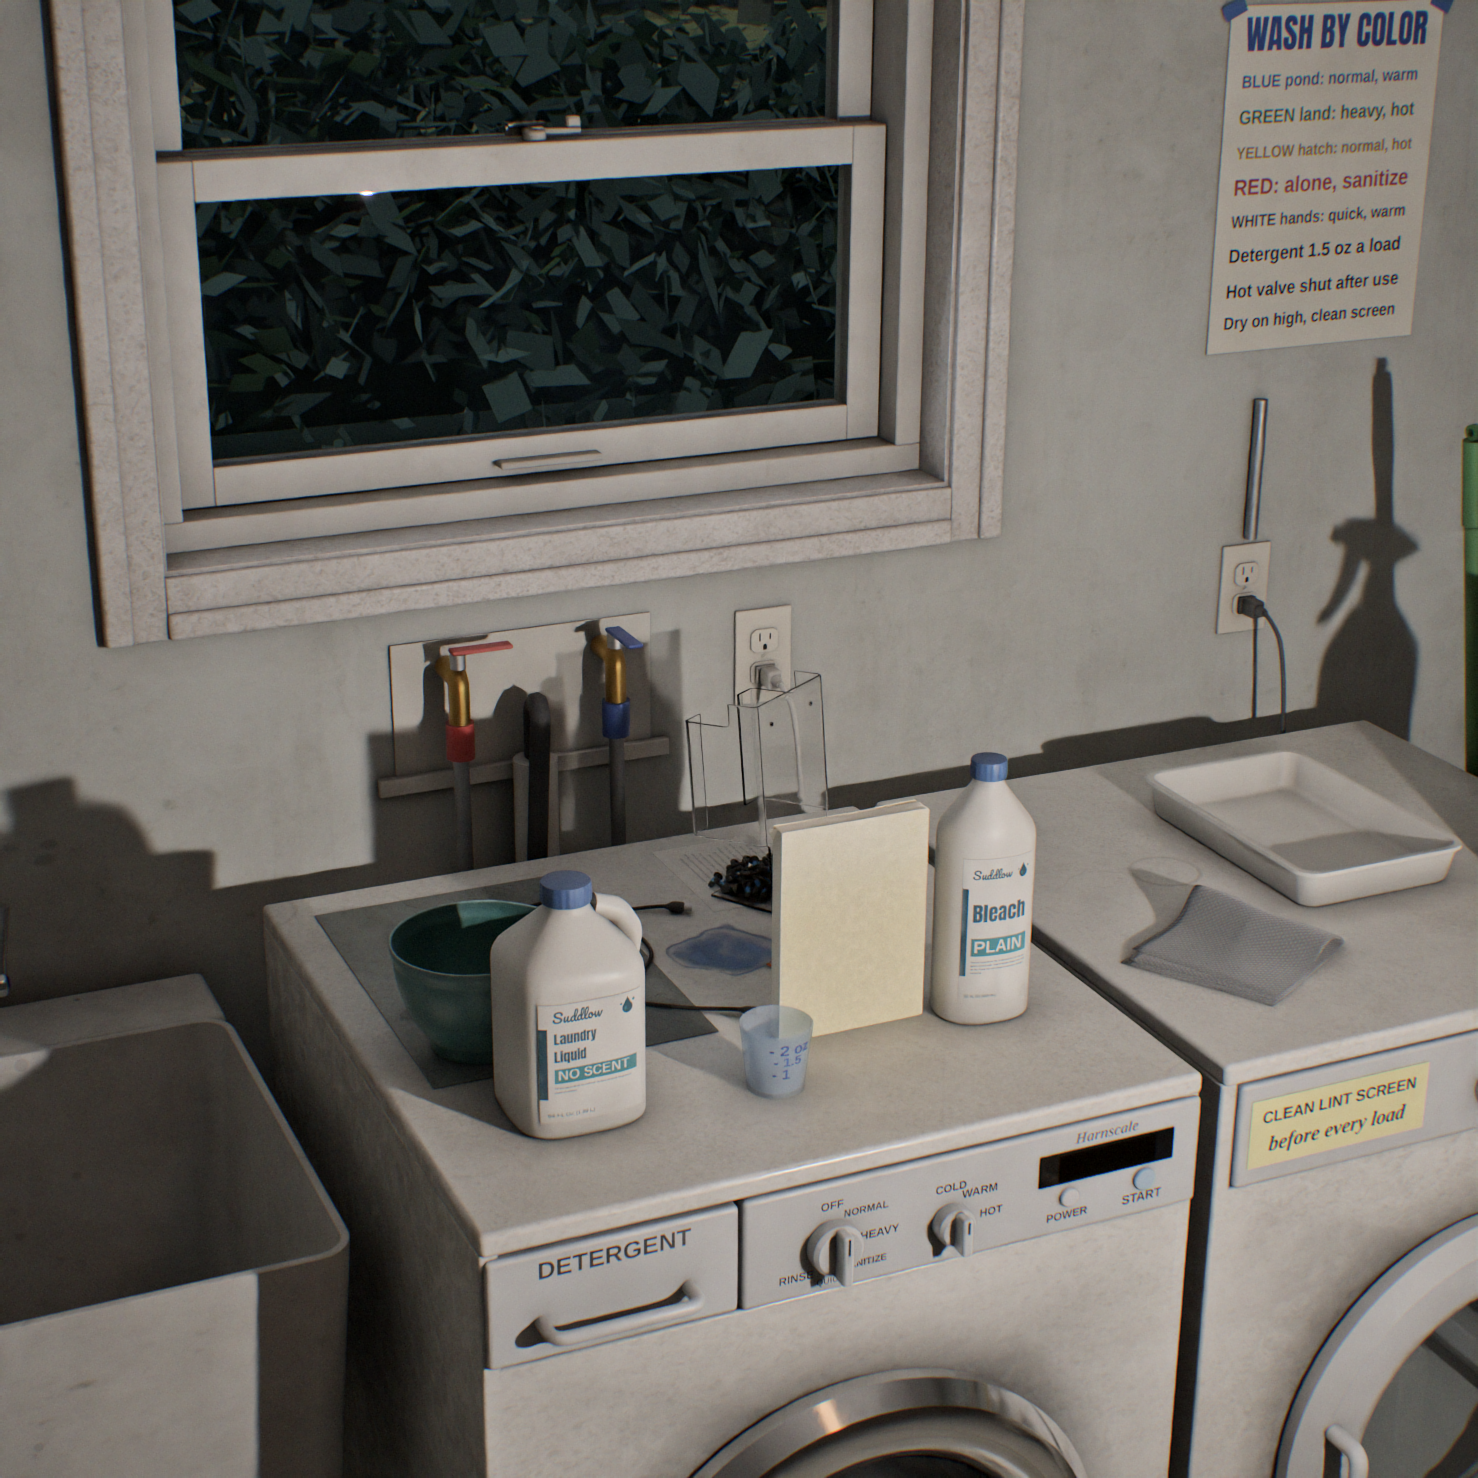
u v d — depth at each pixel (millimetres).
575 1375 2071
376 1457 2440
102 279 2408
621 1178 2069
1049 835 2754
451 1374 2123
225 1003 2731
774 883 2250
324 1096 2429
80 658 2539
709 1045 2289
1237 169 2910
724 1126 2150
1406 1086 2350
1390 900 2595
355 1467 2537
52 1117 2533
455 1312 2082
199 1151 2608
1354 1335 2401
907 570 2907
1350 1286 2417
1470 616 2862
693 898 2593
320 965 2442
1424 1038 2343
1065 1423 2320
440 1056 2265
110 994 2626
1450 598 3260
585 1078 2111
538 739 2688
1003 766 2263
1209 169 2897
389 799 2731
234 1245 2607
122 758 2592
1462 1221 2442
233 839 2672
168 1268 2630
